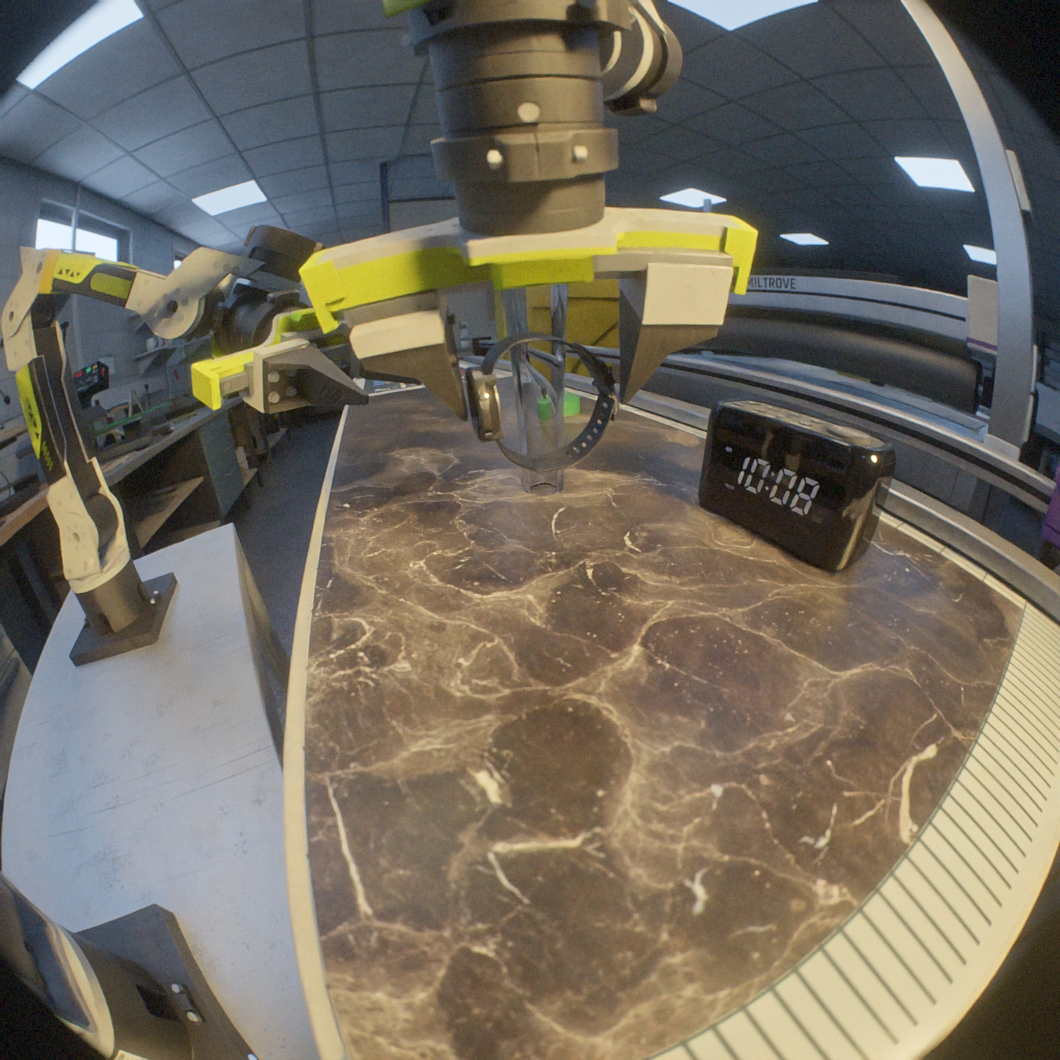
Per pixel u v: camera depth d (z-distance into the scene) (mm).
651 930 75
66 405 251
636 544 269
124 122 619
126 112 556
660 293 144
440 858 103
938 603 170
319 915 80
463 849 106
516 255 122
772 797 107
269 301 252
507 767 135
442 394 194
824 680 148
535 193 104
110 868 113
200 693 279
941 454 258
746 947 62
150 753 213
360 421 701
